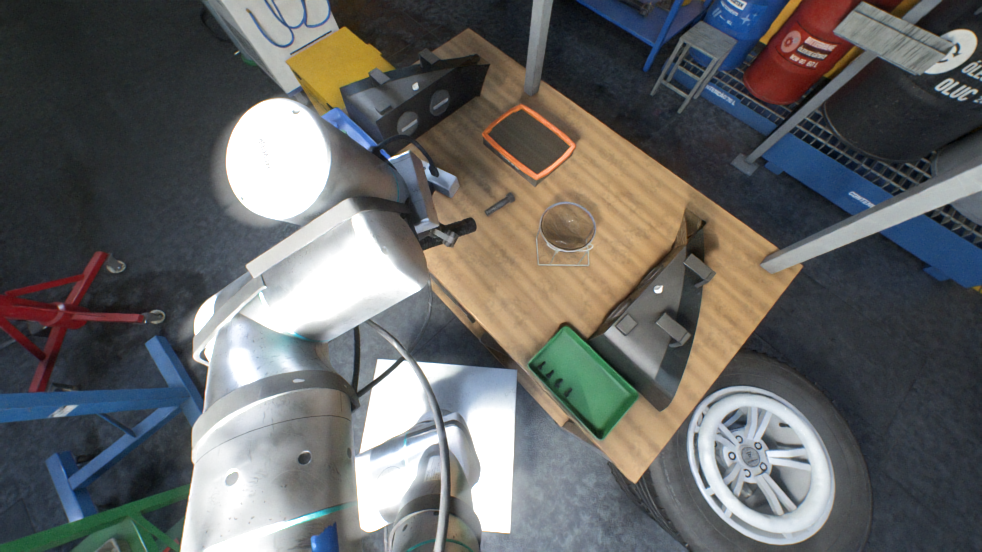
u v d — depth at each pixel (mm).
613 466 1302
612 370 741
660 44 2028
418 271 283
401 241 279
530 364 770
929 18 1301
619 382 753
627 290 840
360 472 482
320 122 240
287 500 190
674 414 737
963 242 1501
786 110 2075
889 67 1418
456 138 1018
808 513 910
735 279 847
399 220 301
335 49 1720
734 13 1775
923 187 537
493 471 841
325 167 238
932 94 1329
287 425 213
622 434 724
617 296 834
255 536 176
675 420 732
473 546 341
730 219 908
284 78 1877
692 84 2122
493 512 810
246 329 256
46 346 1450
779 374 1058
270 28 1669
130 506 906
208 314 276
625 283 846
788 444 1070
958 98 1292
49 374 1440
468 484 439
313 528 190
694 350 785
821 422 1013
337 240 243
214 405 215
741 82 2016
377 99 888
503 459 851
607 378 761
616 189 947
